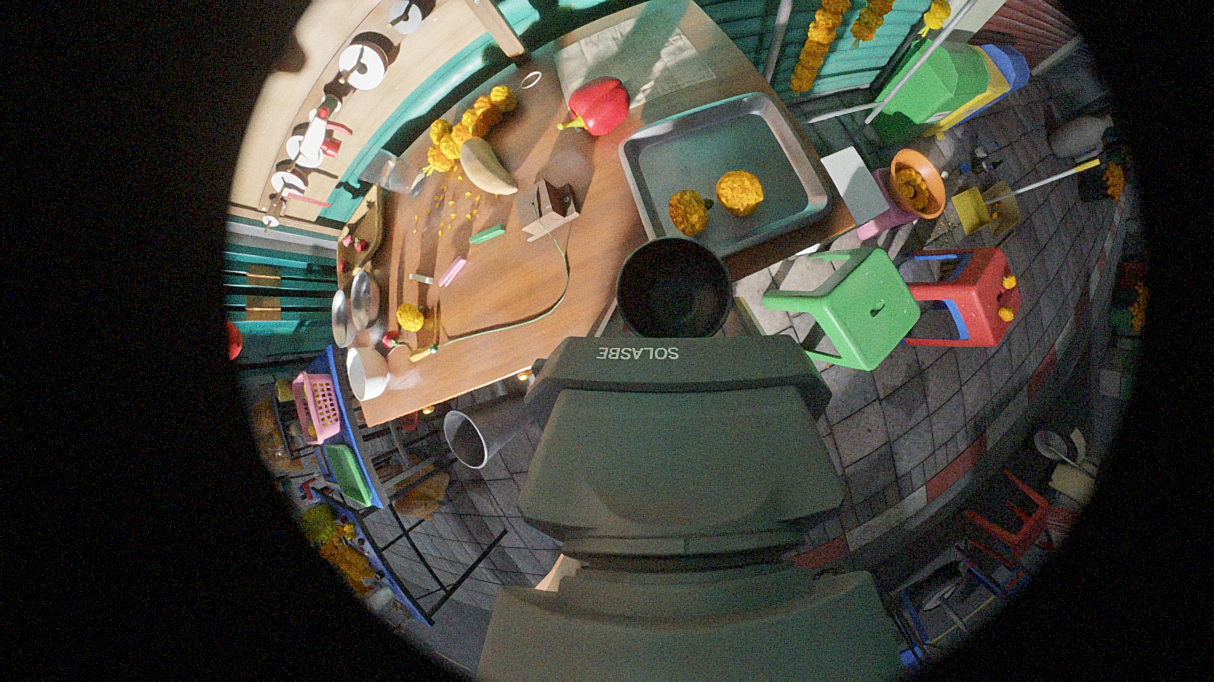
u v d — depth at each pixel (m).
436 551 0.972
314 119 0.115
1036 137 0.983
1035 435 0.711
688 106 0.325
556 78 0.350
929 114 0.721
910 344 0.909
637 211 0.314
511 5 0.311
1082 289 0.819
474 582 0.927
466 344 0.314
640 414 0.063
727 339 0.091
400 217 0.353
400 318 0.279
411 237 0.344
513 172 0.335
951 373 0.928
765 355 0.083
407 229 0.347
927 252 0.869
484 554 0.746
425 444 1.071
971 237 0.985
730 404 0.067
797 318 1.021
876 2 0.252
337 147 0.170
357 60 0.136
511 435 0.831
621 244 0.311
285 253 0.273
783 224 0.280
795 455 0.051
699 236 0.305
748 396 0.069
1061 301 0.853
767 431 0.058
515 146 0.340
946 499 0.825
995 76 0.536
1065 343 0.809
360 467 0.317
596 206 0.319
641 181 0.309
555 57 0.356
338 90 0.152
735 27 0.595
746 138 0.314
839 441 0.950
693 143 0.318
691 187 0.312
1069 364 0.779
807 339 1.010
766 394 0.070
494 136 0.347
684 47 0.338
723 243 0.300
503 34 0.282
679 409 0.065
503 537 0.978
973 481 0.814
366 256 0.323
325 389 0.315
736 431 0.059
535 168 0.332
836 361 0.709
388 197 0.364
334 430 0.296
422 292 0.330
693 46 0.338
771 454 0.052
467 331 0.316
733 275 0.299
